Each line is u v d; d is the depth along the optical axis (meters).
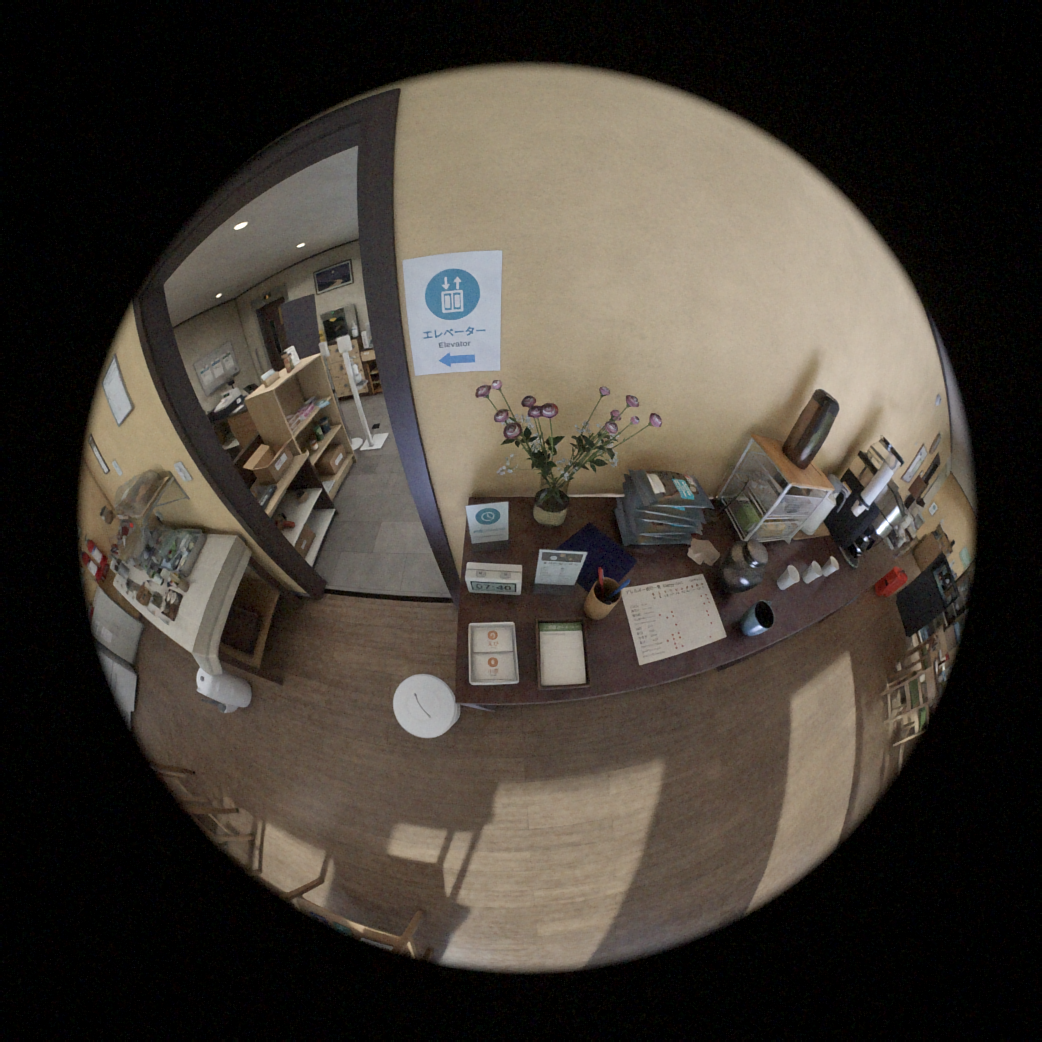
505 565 0.641
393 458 2.569
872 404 0.499
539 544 0.775
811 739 0.829
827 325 0.358
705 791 0.839
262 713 0.922
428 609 1.623
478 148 0.183
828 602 0.620
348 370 1.982
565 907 0.399
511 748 1.119
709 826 0.658
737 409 0.662
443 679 1.348
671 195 0.243
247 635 1.001
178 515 0.796
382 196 0.228
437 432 0.716
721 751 0.997
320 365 1.682
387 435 2.828
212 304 1.262
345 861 0.434
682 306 0.454
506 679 0.534
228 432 2.307
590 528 0.818
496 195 0.278
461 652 0.570
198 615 0.609
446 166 0.209
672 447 0.787
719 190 0.194
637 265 0.394
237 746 0.675
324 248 1.782
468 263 0.393
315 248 1.617
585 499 0.897
